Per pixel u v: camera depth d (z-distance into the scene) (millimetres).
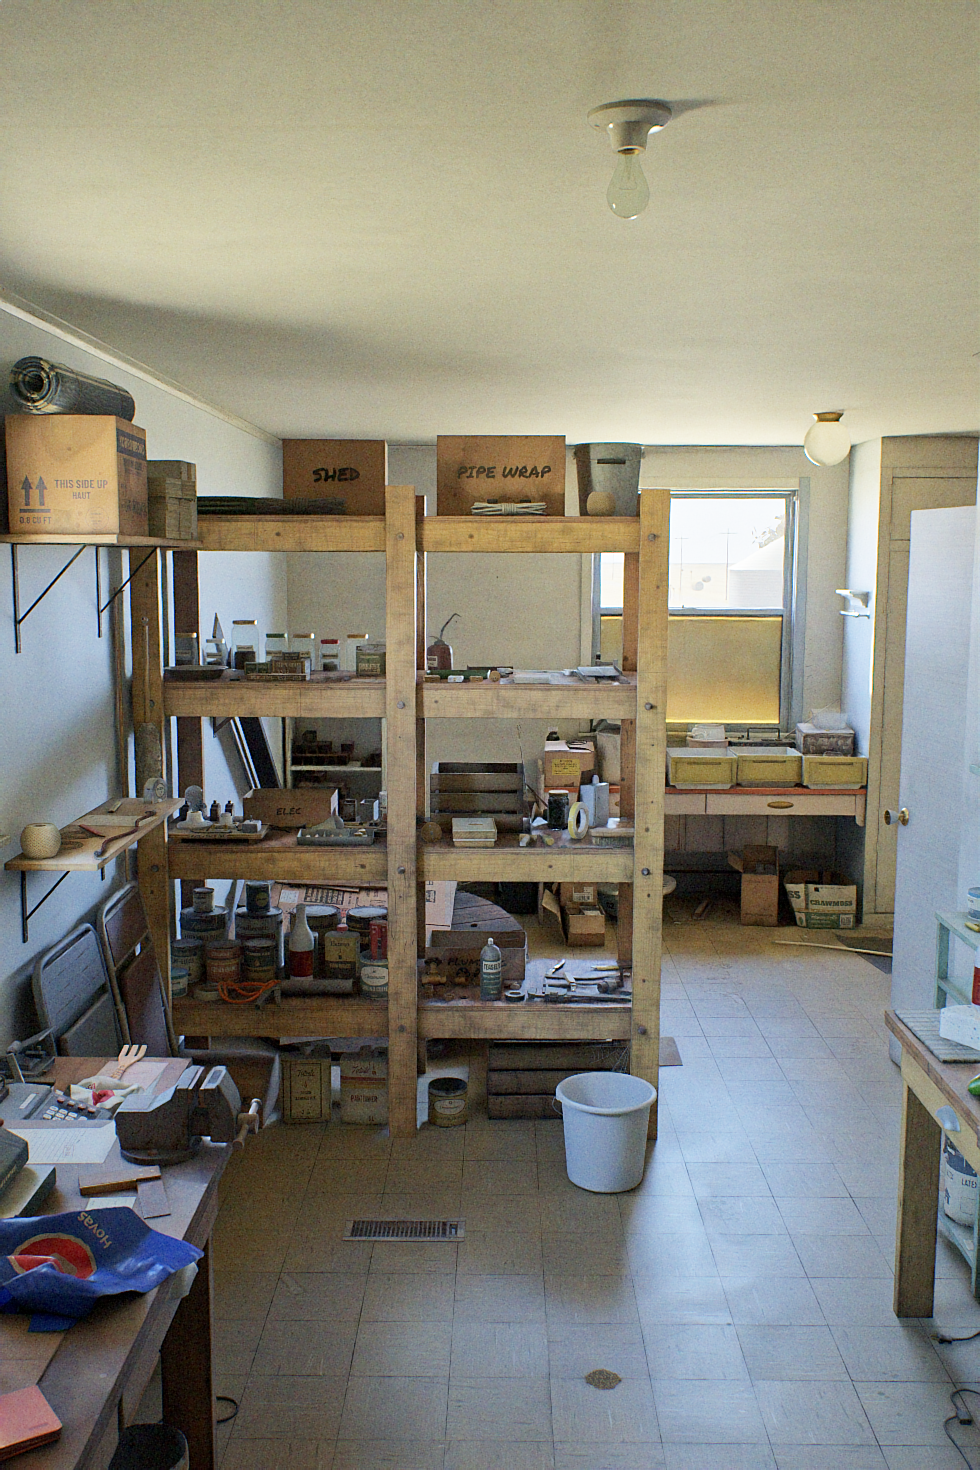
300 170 2162
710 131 1957
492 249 2705
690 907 7416
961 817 4225
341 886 5941
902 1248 3376
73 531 3184
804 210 2395
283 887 5905
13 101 1842
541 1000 4479
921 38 1606
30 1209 2060
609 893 6953
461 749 7550
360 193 2296
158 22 1568
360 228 2539
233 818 4821
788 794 6961
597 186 2247
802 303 3258
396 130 1958
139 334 3751
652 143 2014
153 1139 2286
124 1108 2287
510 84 1767
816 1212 3949
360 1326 3353
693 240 2622
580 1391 3094
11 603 3267
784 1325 3365
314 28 1583
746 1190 4085
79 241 2653
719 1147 4384
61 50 1656
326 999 4480
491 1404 3045
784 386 4807
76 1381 1669
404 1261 3664
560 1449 2893
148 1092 2989
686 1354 3240
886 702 6871
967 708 4176
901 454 6720
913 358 4133
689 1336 3316
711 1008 5744
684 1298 3486
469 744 7546
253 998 4433
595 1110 3985
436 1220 3885
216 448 5598
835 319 3472
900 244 2649
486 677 4441
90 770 3903
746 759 6974
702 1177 4170
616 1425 2974
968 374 4481
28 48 1650
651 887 4328
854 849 7176
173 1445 2384
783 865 7594
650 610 4218
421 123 1926
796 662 7454
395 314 3427
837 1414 3016
